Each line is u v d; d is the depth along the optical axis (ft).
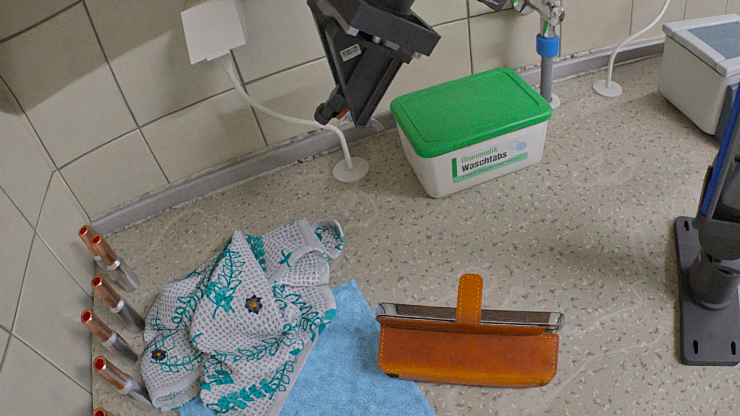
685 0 2.287
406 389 1.357
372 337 1.495
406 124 1.788
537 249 1.659
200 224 1.975
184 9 1.495
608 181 1.831
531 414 1.258
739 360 1.172
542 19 1.899
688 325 1.310
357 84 1.244
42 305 1.350
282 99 1.976
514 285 1.572
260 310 1.452
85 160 1.768
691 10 2.355
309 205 1.962
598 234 1.662
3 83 1.356
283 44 1.807
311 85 1.980
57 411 1.188
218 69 1.773
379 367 1.418
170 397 1.387
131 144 1.827
